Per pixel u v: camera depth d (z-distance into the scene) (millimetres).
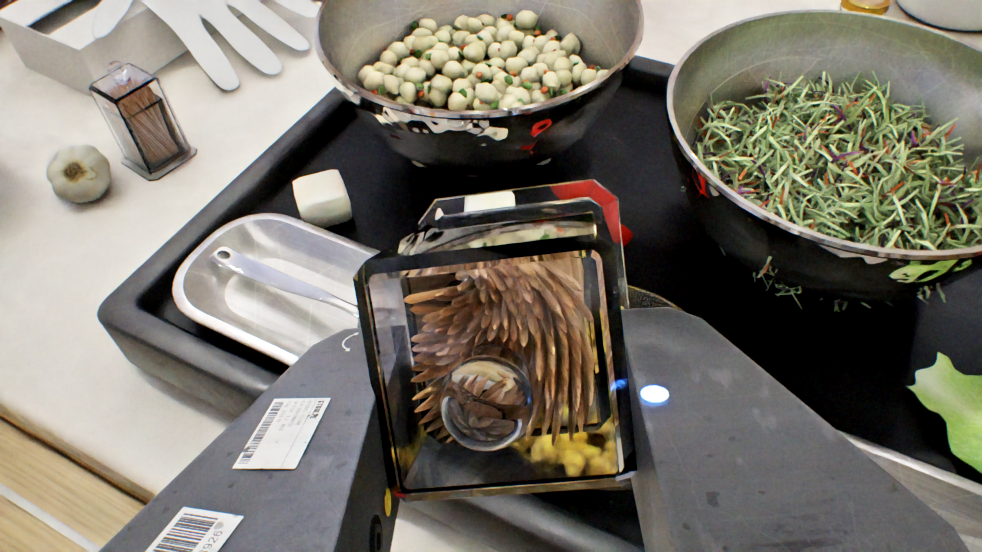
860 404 425
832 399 428
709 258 500
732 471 100
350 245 490
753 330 461
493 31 587
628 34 533
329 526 98
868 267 375
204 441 473
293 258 507
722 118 509
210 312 468
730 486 98
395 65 576
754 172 462
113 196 624
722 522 93
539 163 533
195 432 478
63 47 674
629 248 508
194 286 479
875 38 505
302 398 124
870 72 516
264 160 555
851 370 440
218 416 485
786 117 511
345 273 494
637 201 537
